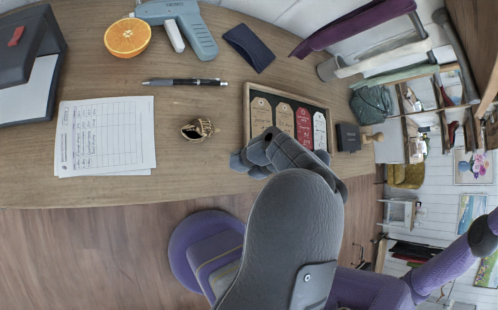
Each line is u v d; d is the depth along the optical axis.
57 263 0.639
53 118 0.159
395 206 2.510
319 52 0.441
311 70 0.415
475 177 1.321
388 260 2.518
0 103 0.089
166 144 0.249
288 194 0.062
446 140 0.807
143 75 0.229
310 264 0.058
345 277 0.406
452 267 0.209
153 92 0.238
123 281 0.863
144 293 0.922
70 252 0.704
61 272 0.643
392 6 0.135
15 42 0.054
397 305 0.241
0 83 0.057
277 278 0.054
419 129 1.283
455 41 0.181
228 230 1.041
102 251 0.821
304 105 0.385
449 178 1.712
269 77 0.346
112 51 0.177
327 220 0.067
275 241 0.057
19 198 0.124
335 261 0.071
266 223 0.059
